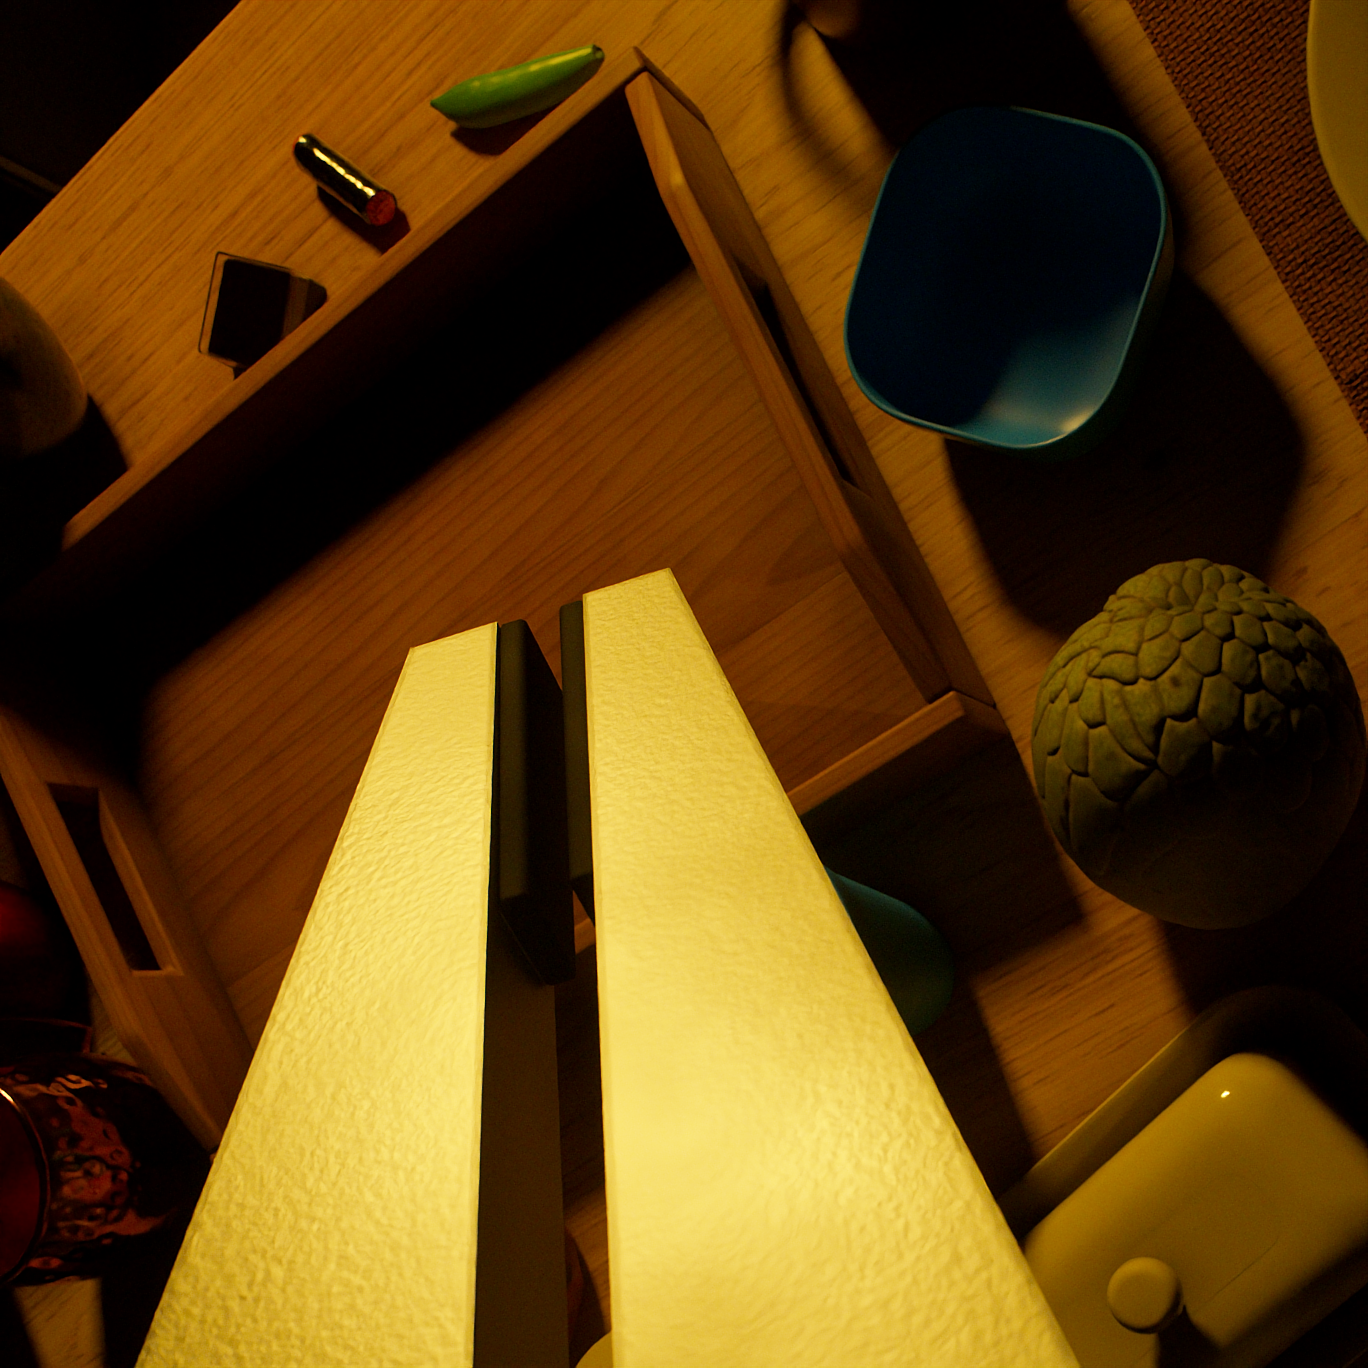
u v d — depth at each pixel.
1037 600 0.560
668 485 0.592
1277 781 0.459
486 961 0.090
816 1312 0.069
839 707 0.577
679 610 0.111
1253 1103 0.491
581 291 0.597
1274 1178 0.488
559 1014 0.636
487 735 0.106
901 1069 0.077
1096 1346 0.511
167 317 0.668
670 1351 0.069
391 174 0.629
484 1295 0.075
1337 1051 0.529
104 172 0.673
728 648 0.589
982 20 0.550
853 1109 0.076
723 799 0.095
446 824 0.100
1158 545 0.545
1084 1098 0.570
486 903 0.093
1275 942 0.544
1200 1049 0.542
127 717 0.681
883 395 0.537
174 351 0.669
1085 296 0.540
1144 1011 0.560
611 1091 0.081
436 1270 0.075
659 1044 0.082
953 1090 0.585
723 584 0.588
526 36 0.605
